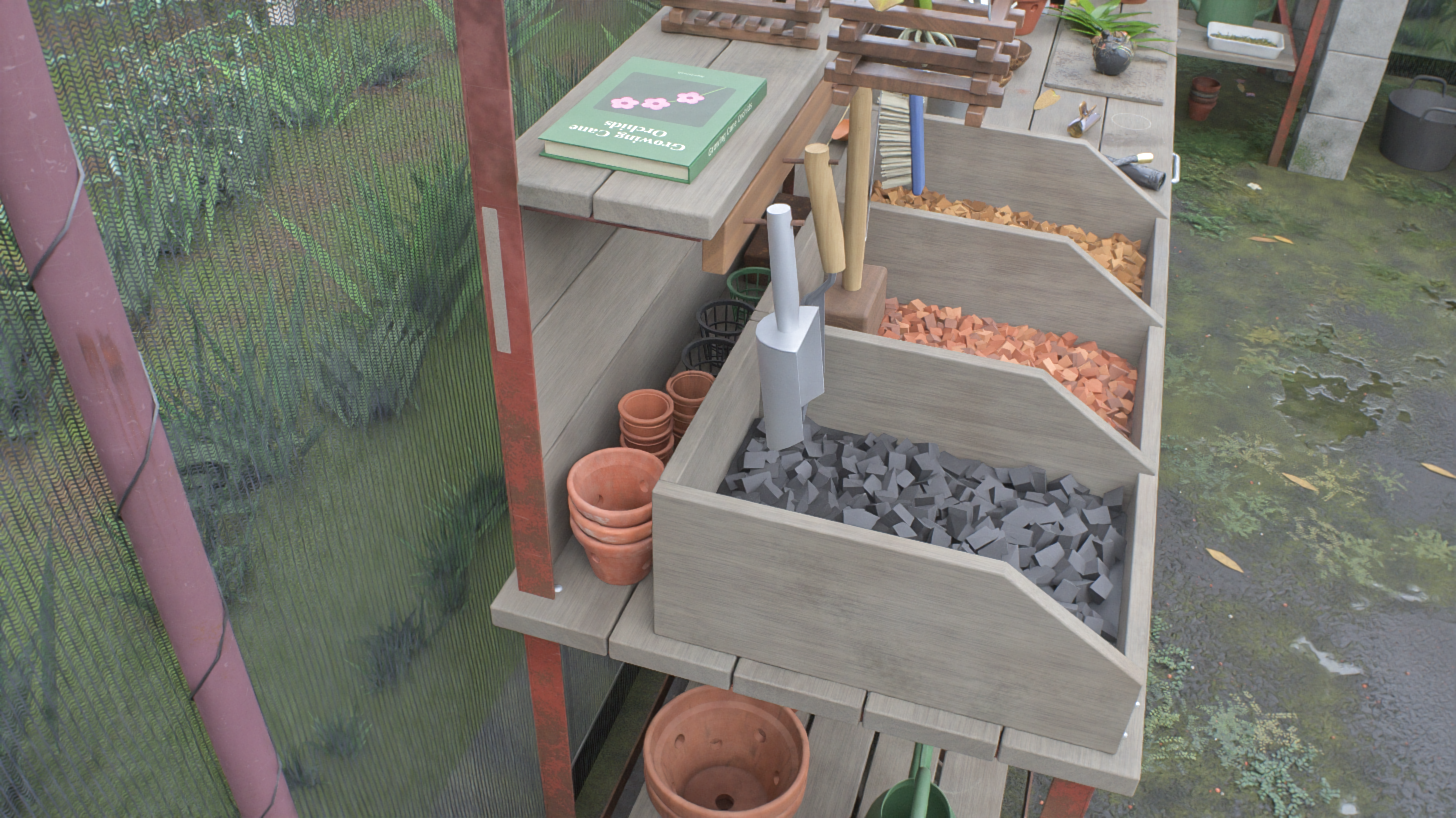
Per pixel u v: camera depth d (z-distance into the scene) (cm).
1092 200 171.0
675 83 104.1
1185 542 255.1
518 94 125.1
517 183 92.2
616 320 126.7
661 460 129.5
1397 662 229.6
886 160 154.1
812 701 113.1
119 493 75.2
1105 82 232.3
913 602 104.2
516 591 121.8
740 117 100.7
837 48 90.9
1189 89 456.6
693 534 107.6
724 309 164.7
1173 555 251.8
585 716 196.9
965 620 103.5
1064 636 101.1
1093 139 213.1
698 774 168.3
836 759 176.9
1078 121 215.8
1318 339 320.2
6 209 62.7
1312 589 244.9
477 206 94.6
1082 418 122.9
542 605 120.4
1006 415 125.6
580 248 112.5
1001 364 123.2
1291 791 204.3
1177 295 335.4
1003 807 201.8
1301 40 456.2
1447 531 260.3
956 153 173.2
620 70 106.1
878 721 111.9
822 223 108.6
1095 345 149.6
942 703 110.8
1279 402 296.6
